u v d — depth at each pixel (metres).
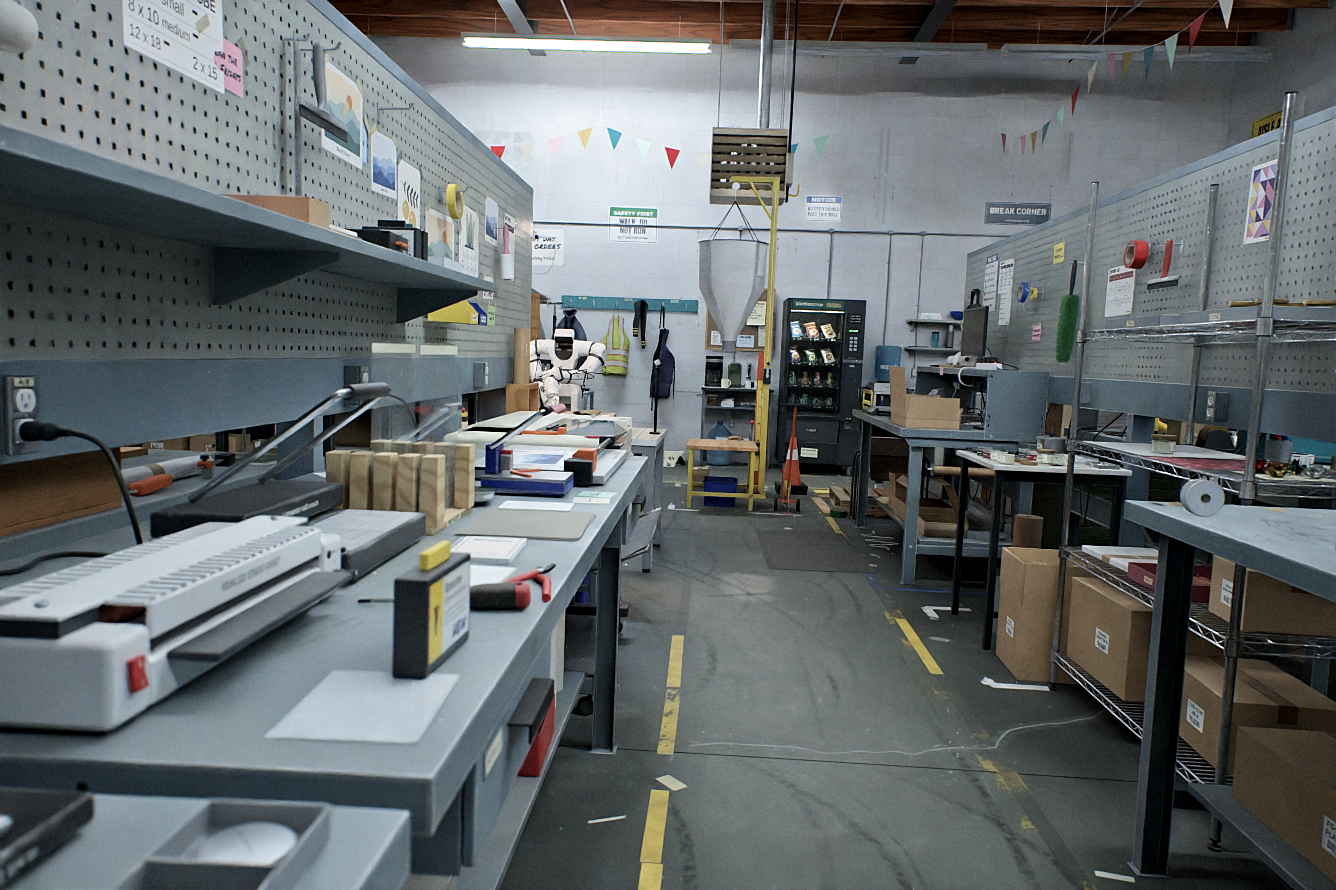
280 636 1.013
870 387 10.351
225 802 0.608
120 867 0.570
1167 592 2.302
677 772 2.780
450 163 3.294
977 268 6.542
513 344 4.430
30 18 1.186
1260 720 2.551
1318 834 1.931
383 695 0.849
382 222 2.353
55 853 0.583
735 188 7.547
